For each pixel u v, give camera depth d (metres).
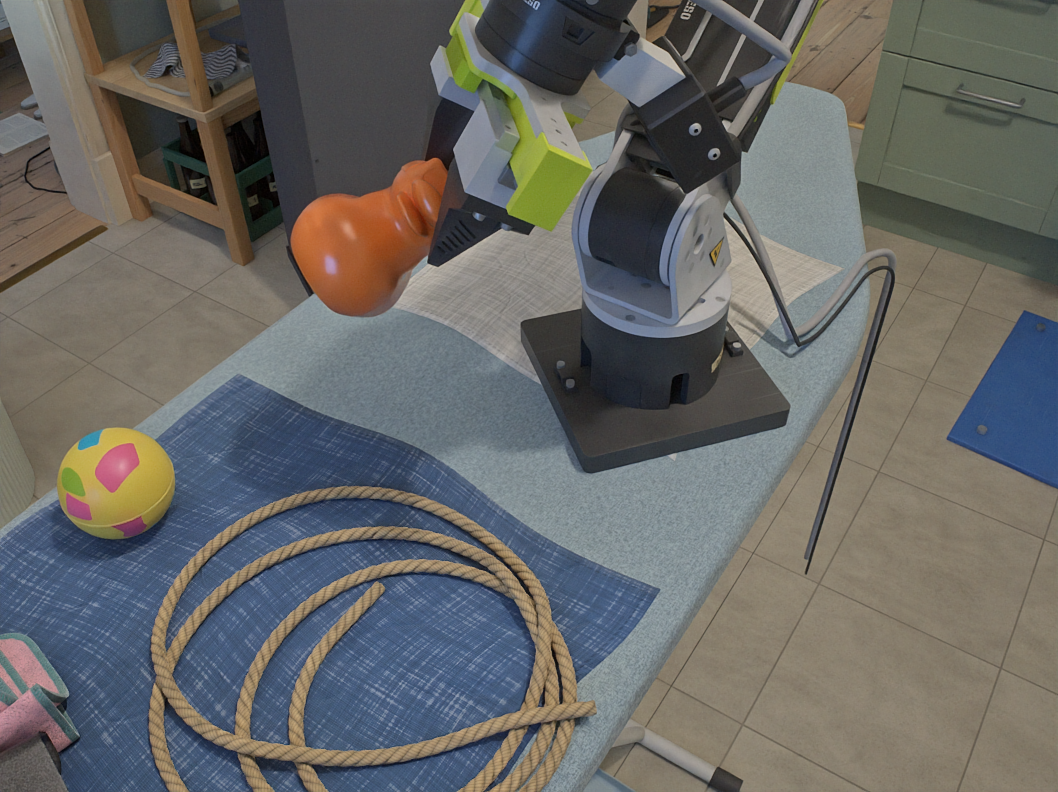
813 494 1.742
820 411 0.649
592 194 0.543
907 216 2.319
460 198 0.418
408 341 0.695
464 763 0.458
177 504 0.582
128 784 0.451
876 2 3.519
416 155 1.788
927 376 1.974
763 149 0.897
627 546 0.555
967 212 2.154
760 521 1.697
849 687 1.452
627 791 1.324
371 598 0.522
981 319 2.112
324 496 0.578
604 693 0.485
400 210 0.458
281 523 0.570
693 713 1.426
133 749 0.464
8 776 0.410
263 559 0.541
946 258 2.287
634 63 0.440
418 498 0.573
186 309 2.178
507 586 0.520
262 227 2.379
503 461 0.606
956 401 1.917
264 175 2.315
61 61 2.152
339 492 0.579
